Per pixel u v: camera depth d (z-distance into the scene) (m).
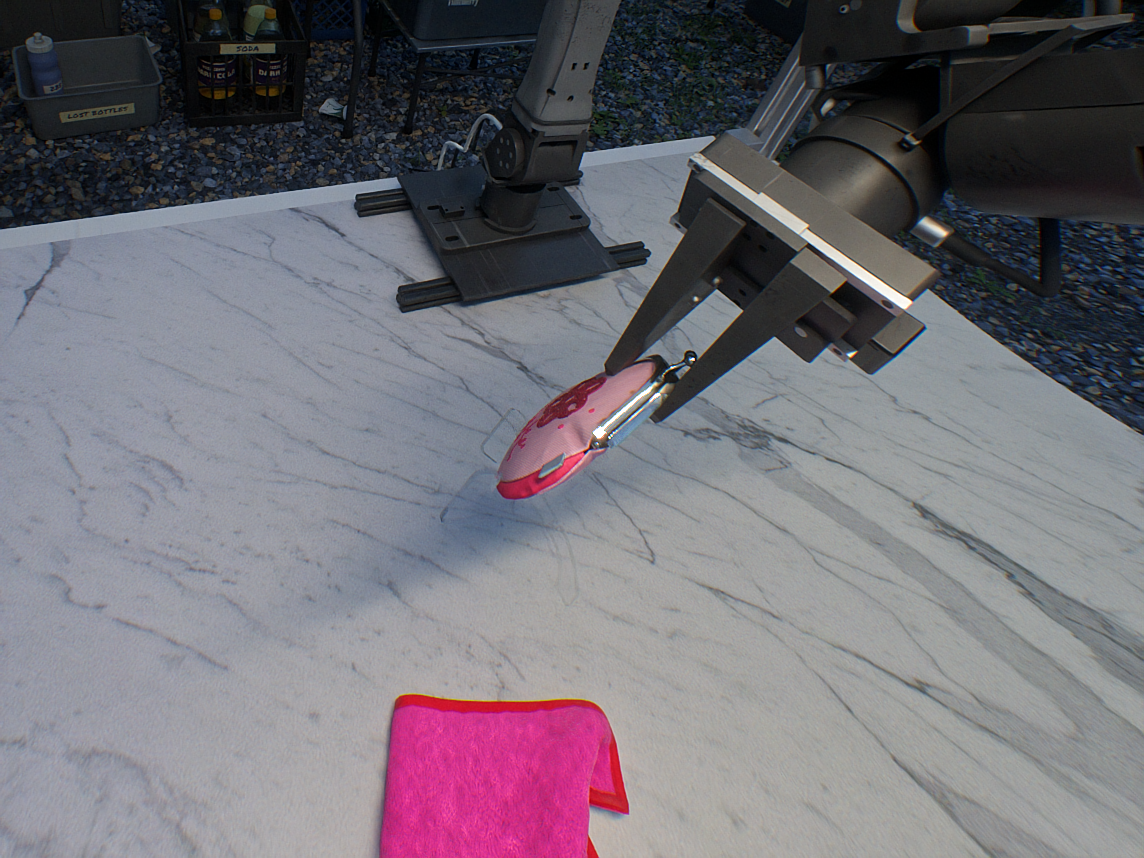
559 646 0.474
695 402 0.644
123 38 2.022
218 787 0.401
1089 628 0.561
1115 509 0.638
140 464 0.528
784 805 0.442
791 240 0.288
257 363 0.609
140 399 0.569
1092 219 0.277
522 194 0.699
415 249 0.744
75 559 0.474
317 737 0.420
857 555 0.557
